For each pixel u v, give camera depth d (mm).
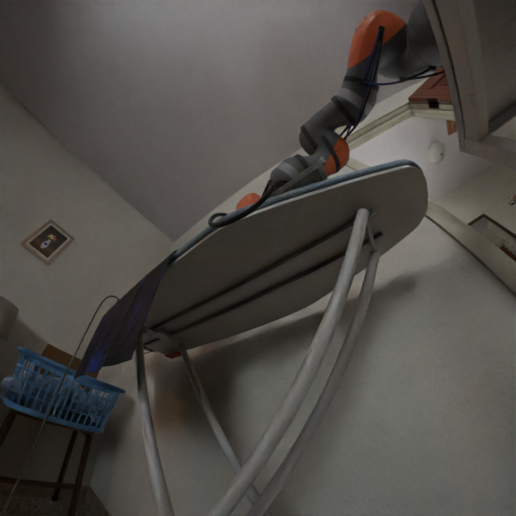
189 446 442
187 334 575
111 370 1024
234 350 622
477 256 280
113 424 736
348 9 727
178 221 2121
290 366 463
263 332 599
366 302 279
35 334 718
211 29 887
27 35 569
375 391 298
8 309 546
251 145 1587
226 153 1633
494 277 239
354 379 343
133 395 805
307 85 1208
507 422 112
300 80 1183
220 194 1920
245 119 1424
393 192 262
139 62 997
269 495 157
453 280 308
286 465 180
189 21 826
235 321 514
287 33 916
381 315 393
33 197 966
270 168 1735
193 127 1448
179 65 1068
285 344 519
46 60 766
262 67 1118
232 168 1736
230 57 1056
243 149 1612
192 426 494
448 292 305
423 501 119
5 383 323
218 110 1361
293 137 1532
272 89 1245
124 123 1339
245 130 1491
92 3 578
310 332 494
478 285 260
